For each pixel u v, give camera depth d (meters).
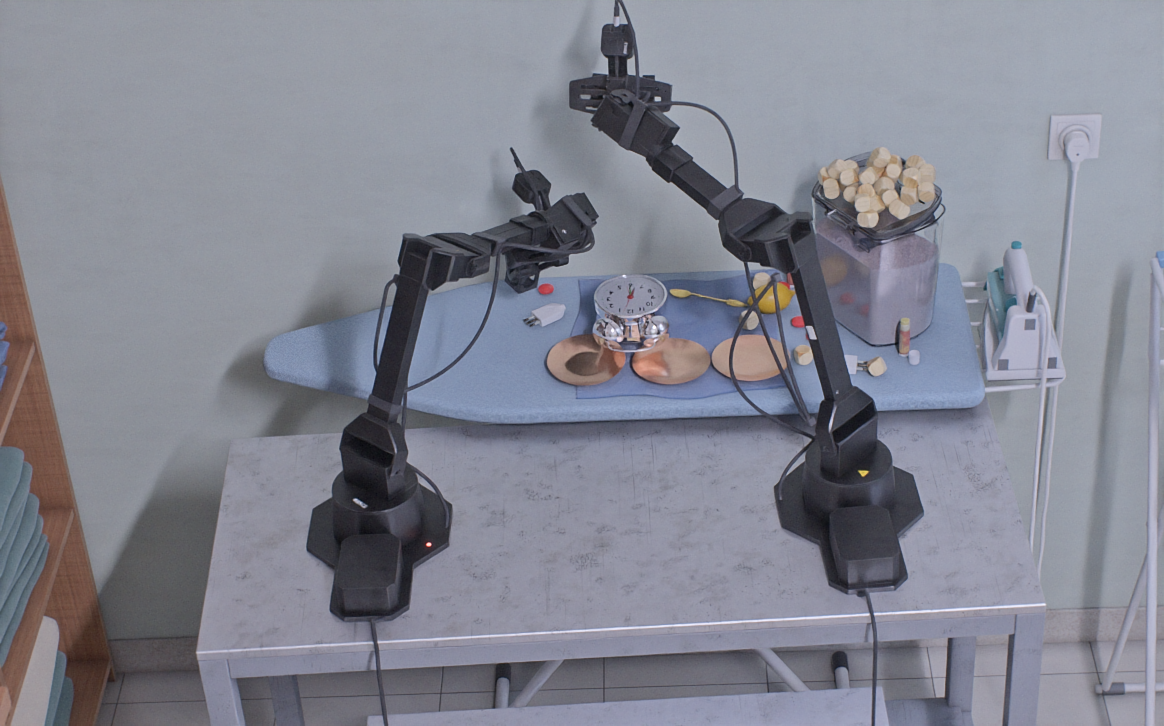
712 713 3.691
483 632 3.114
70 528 4.073
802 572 3.183
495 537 3.277
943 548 3.210
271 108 3.614
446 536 3.270
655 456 3.413
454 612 3.150
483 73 3.576
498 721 3.700
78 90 3.597
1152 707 3.652
